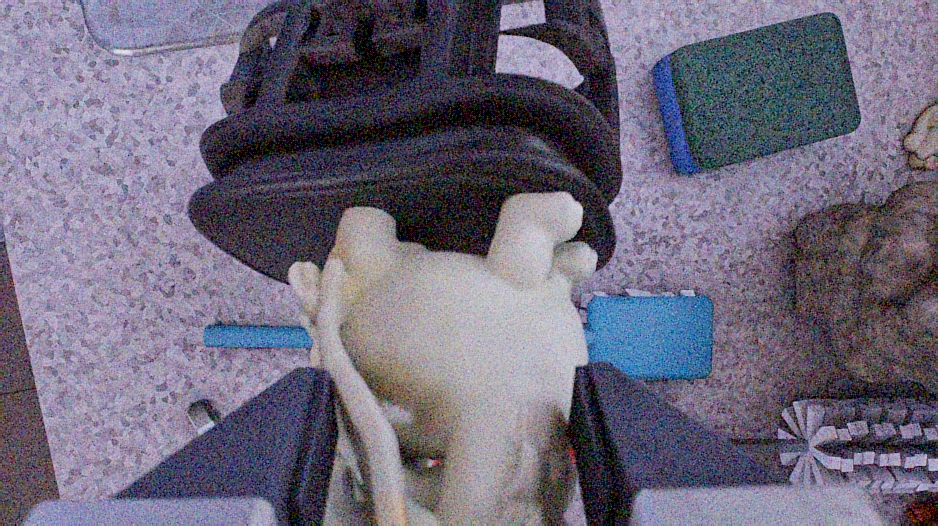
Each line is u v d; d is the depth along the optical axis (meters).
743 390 0.392
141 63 0.347
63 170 0.346
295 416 0.098
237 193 0.139
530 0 0.366
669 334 0.352
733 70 0.348
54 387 0.350
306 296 0.122
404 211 0.139
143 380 0.355
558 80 0.371
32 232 0.346
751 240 0.388
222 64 0.352
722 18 0.379
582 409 0.105
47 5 0.341
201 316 0.357
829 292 0.338
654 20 0.375
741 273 0.388
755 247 0.388
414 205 0.136
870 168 0.393
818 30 0.352
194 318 0.356
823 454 0.351
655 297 0.354
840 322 0.333
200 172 0.353
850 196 0.393
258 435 0.093
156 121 0.349
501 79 0.125
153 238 0.352
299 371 0.109
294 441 0.093
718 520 0.075
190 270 0.355
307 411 0.102
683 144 0.359
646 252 0.381
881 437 0.354
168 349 0.356
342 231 0.136
